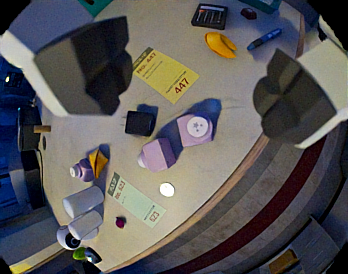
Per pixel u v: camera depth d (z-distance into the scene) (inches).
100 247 11.14
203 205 6.80
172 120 6.92
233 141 6.02
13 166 10.08
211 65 5.94
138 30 7.08
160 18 6.43
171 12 6.09
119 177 8.39
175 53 6.47
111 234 9.73
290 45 3.64
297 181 30.12
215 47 5.06
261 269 29.21
